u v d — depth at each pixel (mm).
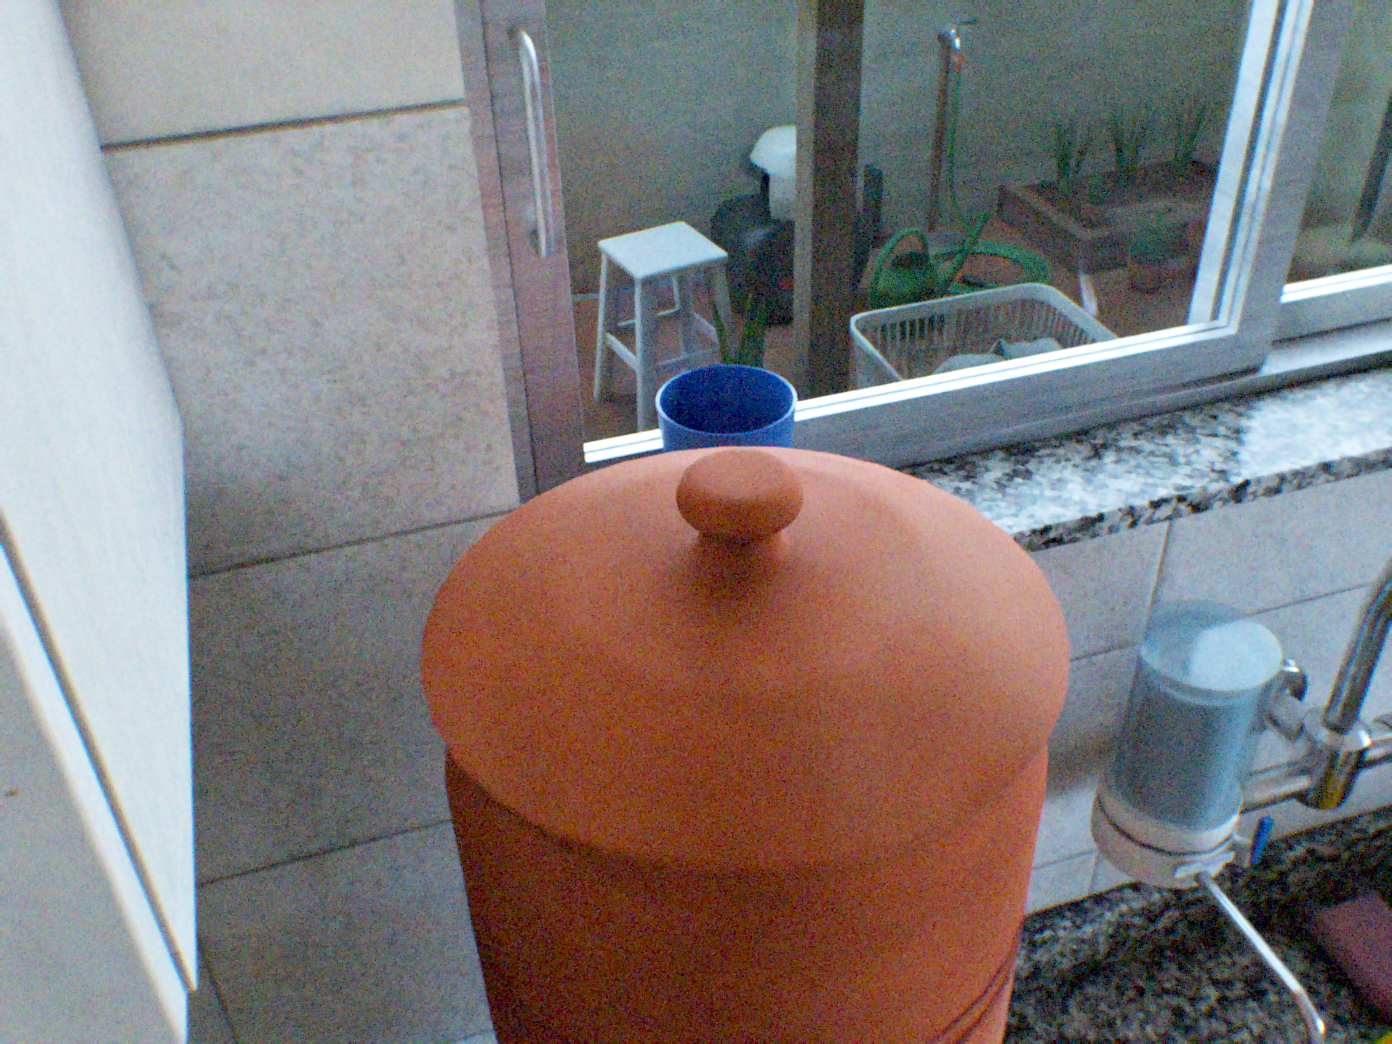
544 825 429
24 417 288
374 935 791
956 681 455
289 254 551
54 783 271
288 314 565
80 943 297
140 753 334
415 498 634
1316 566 877
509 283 677
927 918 455
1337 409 864
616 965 456
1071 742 899
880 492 534
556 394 729
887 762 431
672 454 596
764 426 741
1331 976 1026
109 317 436
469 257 576
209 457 590
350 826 737
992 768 438
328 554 636
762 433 677
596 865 444
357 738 704
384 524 637
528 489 749
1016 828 480
